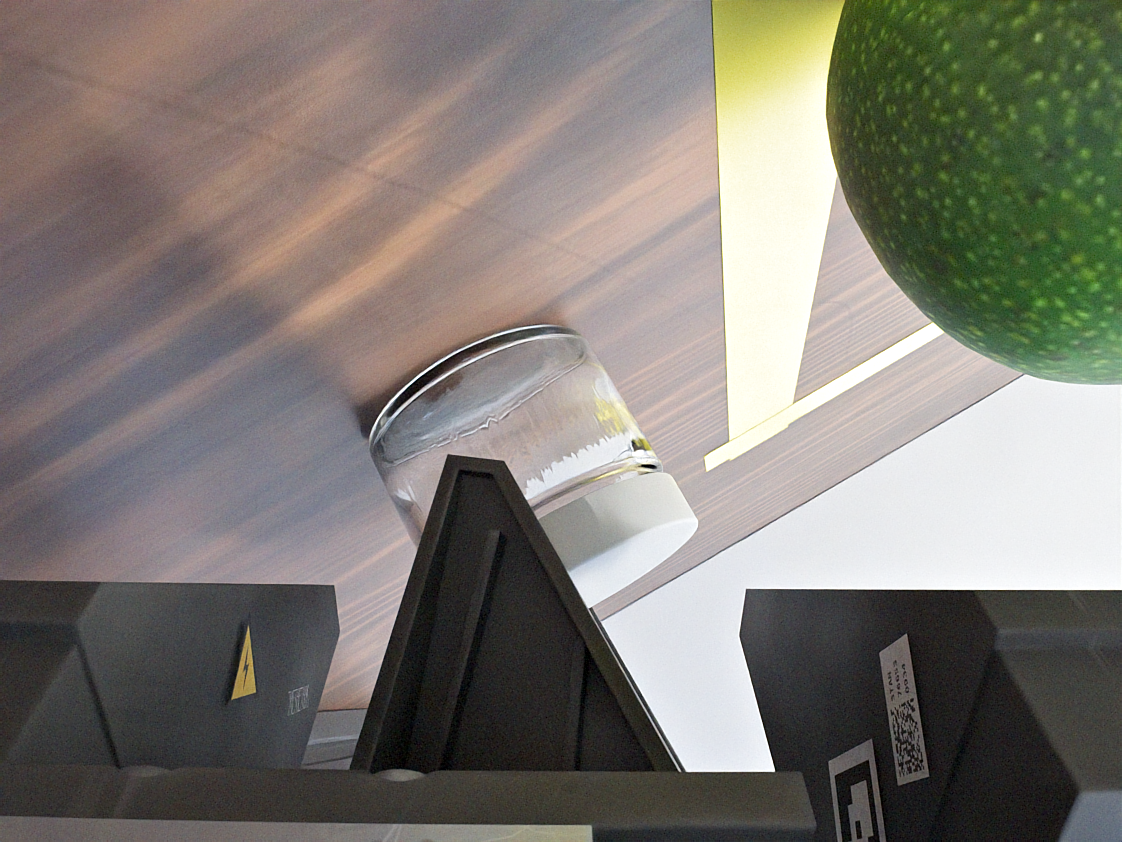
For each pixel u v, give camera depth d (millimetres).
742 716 642
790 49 154
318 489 216
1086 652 74
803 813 56
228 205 121
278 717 129
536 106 135
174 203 116
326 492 219
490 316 184
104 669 77
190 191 115
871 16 101
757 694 155
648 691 657
